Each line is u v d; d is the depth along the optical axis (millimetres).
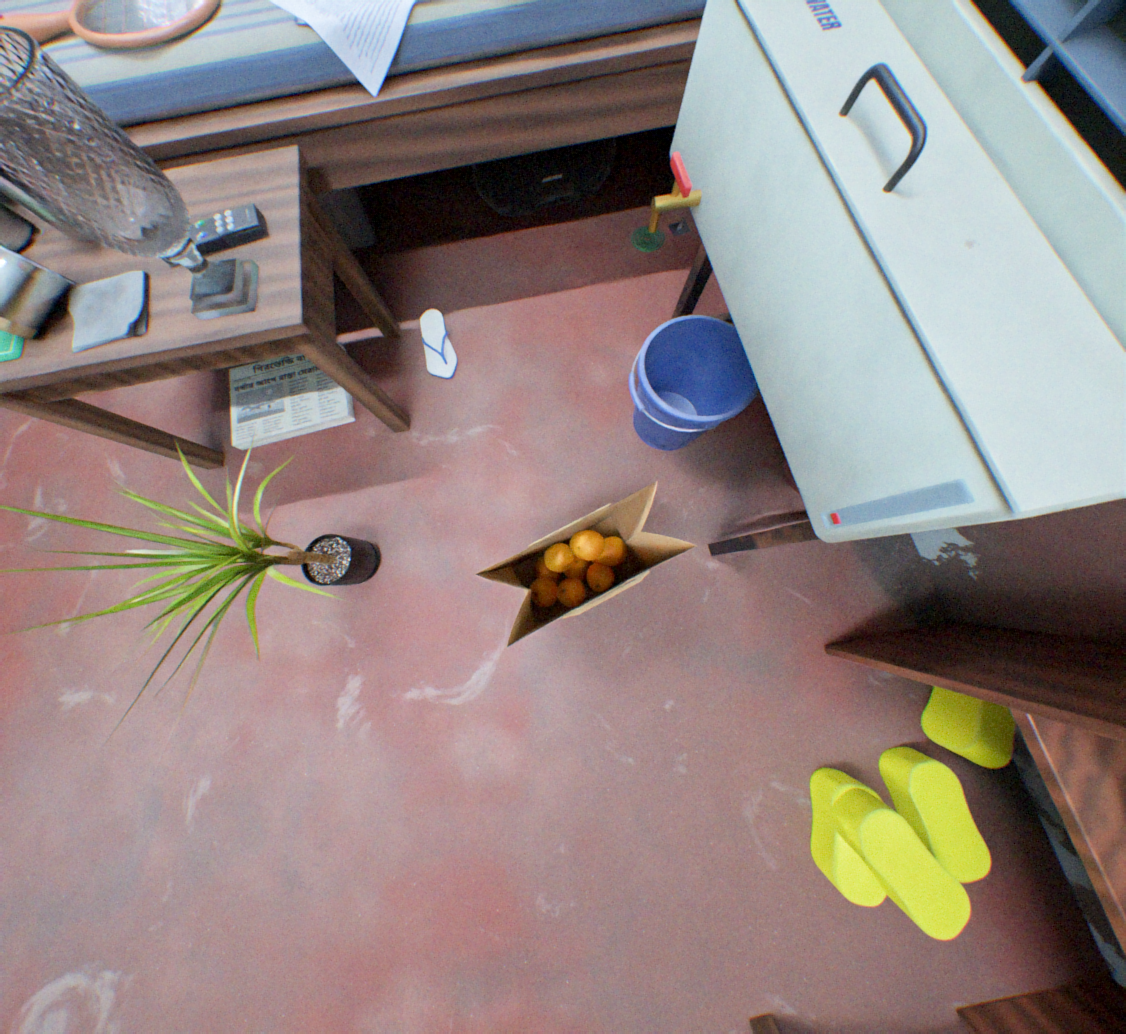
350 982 654
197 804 735
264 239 555
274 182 584
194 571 489
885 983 622
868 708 727
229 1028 645
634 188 1098
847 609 775
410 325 1007
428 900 679
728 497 847
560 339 975
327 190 707
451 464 898
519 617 470
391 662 787
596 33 596
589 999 634
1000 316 208
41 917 698
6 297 474
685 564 813
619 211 1078
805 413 313
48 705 795
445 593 819
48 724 786
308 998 651
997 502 191
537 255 1049
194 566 530
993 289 212
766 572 801
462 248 1068
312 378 944
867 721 721
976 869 607
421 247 1076
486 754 735
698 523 835
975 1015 597
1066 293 210
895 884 558
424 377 963
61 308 538
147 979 667
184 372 597
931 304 212
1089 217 205
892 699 729
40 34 534
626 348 959
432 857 696
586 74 612
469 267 1049
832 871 618
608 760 723
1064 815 424
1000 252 219
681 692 748
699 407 880
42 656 823
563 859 686
